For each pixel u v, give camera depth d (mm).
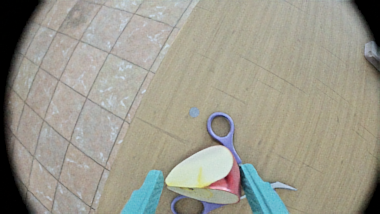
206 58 175
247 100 171
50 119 1036
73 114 1033
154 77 175
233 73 173
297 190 162
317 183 161
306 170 163
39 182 999
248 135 168
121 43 1064
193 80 173
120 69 1048
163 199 165
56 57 1076
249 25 177
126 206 95
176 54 176
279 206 84
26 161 1015
